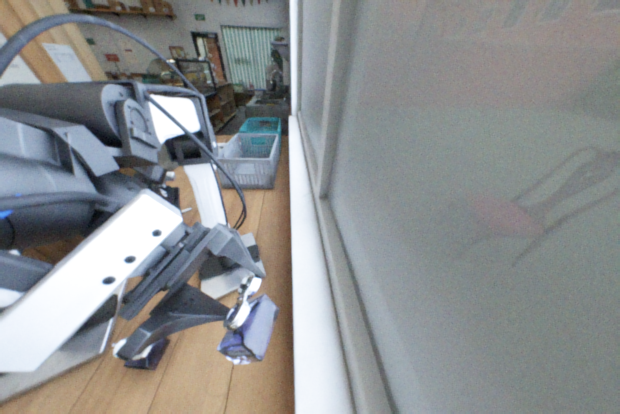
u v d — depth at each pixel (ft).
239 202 2.684
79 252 0.251
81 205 0.359
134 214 0.283
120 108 0.464
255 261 1.799
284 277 1.752
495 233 4.271
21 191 0.273
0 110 0.370
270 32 19.525
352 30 0.804
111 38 18.928
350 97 0.984
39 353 0.245
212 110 12.918
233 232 0.690
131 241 0.288
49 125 0.355
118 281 0.287
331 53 0.900
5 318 0.220
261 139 4.940
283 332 1.390
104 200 0.358
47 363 1.174
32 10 3.905
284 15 18.797
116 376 1.171
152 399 1.097
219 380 1.170
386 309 0.948
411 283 4.431
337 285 0.892
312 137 2.720
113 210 0.414
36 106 0.397
